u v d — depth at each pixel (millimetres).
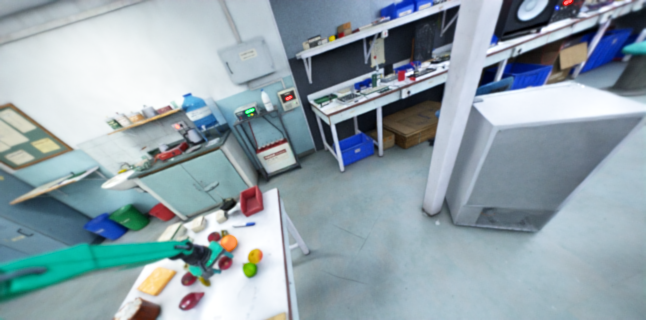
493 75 2532
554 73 2441
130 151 2190
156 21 1656
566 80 2552
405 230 1408
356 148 2265
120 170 2264
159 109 1919
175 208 2234
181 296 664
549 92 909
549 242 1087
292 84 2282
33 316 1775
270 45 1994
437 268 1141
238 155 2289
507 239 1162
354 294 1154
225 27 1810
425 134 2245
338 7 1974
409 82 1839
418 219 1453
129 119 1930
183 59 1857
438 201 1338
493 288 990
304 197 2086
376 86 1980
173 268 786
